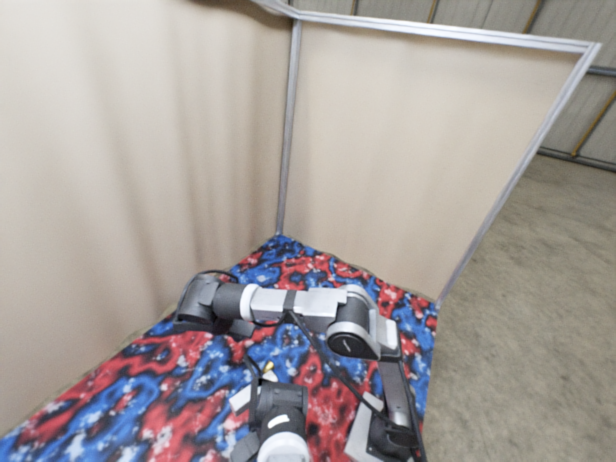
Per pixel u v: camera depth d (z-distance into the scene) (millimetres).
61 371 566
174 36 516
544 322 2010
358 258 1090
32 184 410
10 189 388
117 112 481
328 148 928
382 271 1039
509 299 2176
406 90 750
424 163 799
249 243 1047
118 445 515
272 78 816
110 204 523
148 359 660
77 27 388
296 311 383
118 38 442
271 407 352
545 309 2139
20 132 379
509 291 2266
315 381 677
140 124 525
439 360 1591
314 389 660
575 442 1317
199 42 569
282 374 679
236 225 927
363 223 1001
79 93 418
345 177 955
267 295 412
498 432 1301
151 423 552
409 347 807
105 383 601
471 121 706
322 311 371
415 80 730
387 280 1043
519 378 1572
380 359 390
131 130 516
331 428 595
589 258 3010
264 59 757
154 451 516
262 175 967
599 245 3352
